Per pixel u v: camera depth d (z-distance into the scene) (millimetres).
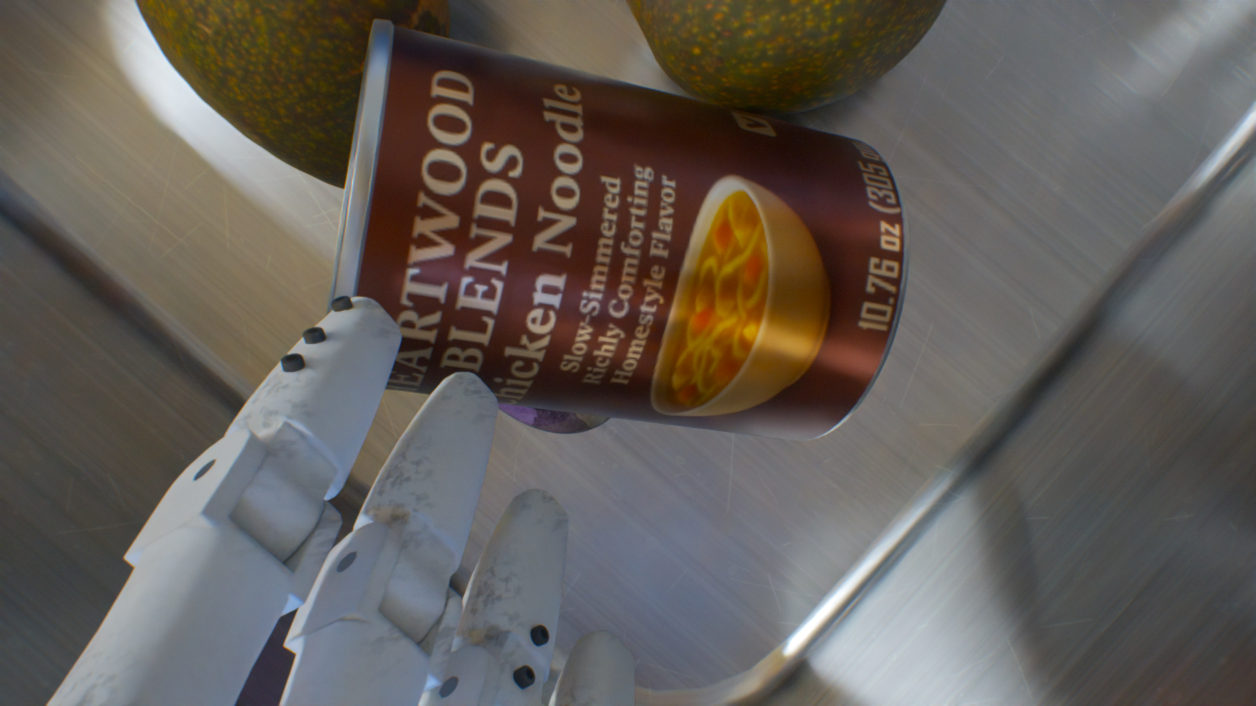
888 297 199
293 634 105
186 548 87
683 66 210
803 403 207
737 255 188
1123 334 246
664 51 211
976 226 268
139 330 275
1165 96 263
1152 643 159
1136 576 175
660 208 183
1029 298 268
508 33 273
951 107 267
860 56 207
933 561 247
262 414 105
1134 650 161
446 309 175
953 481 268
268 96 216
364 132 165
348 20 209
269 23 203
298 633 104
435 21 232
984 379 269
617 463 276
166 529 91
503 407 256
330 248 279
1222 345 204
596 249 178
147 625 80
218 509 91
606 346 187
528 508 142
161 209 281
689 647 277
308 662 99
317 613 105
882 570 268
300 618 107
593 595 278
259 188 279
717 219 186
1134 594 172
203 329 282
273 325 281
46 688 154
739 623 276
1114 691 159
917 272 269
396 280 170
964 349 269
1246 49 262
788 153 200
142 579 86
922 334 270
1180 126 263
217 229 281
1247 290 211
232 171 280
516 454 278
